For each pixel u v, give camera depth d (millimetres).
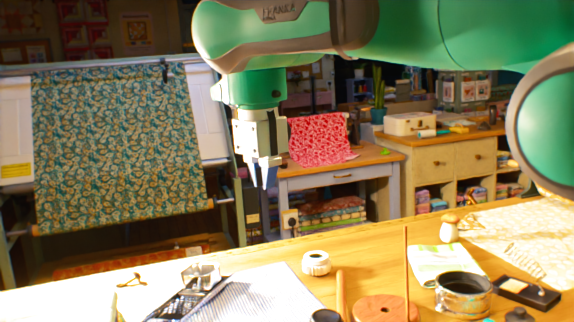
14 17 5630
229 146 2730
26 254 3079
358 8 408
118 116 2708
